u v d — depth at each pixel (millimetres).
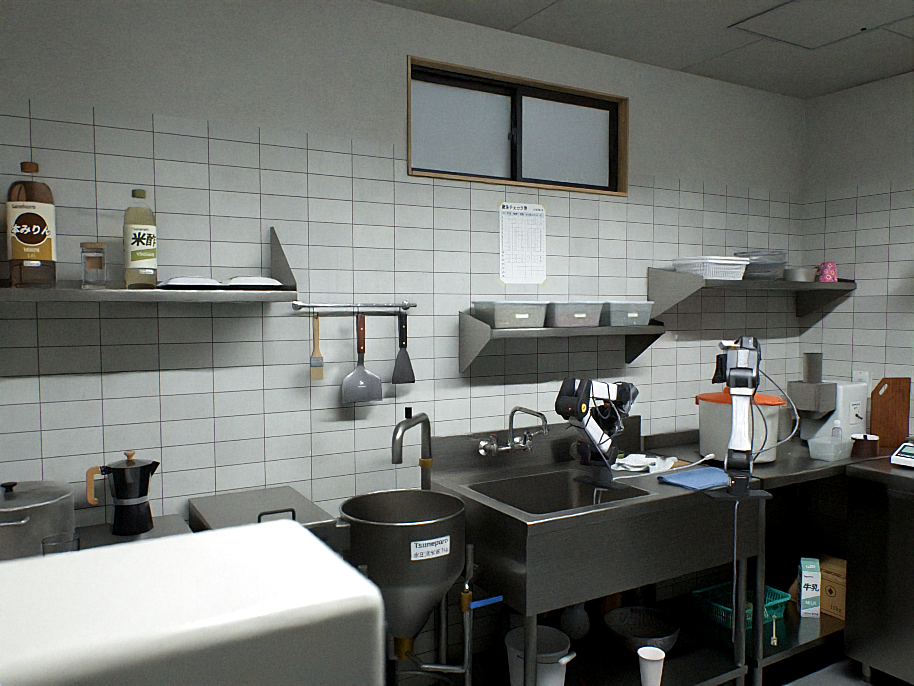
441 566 2021
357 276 2367
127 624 549
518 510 2140
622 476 2525
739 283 2865
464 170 2658
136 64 2006
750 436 2709
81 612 571
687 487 2404
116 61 1980
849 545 2754
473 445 2598
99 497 2012
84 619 558
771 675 2842
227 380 2173
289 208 2243
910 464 2670
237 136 2153
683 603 3094
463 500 2320
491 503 2218
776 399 2754
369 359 2403
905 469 2669
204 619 562
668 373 3111
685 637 2777
